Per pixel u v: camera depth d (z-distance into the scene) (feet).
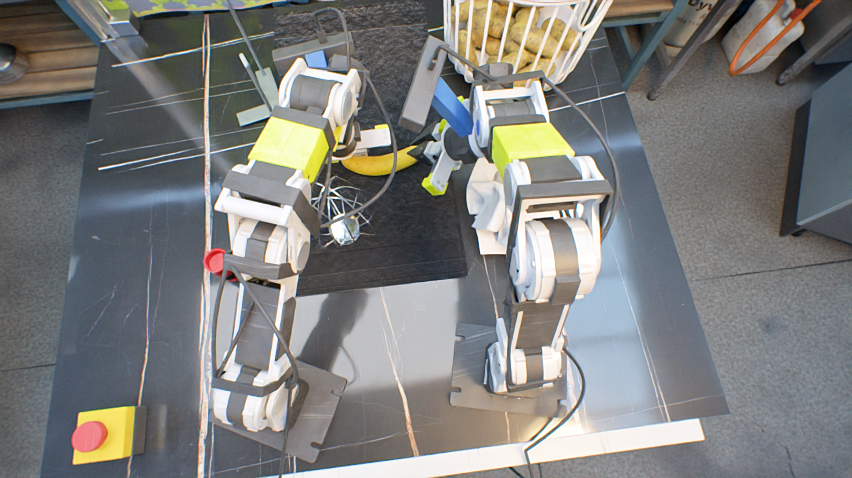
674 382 2.270
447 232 2.529
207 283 2.453
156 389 2.273
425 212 2.570
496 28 2.734
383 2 3.105
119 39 3.012
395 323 2.376
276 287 1.815
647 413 2.222
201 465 2.157
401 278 2.442
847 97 4.978
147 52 2.975
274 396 1.785
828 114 5.187
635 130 2.756
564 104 2.822
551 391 2.230
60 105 6.038
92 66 4.416
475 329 2.332
